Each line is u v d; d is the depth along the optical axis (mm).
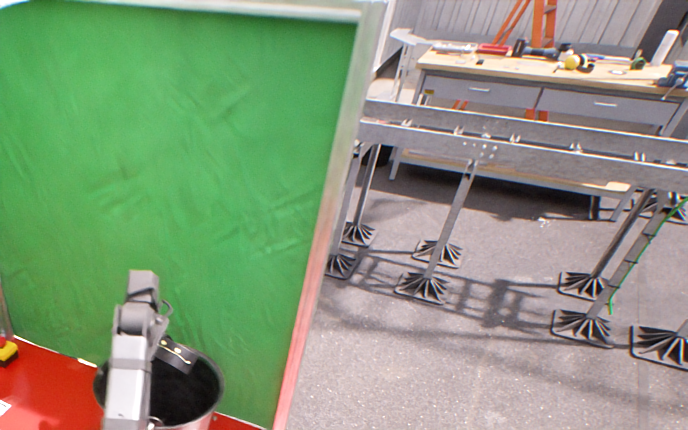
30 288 1653
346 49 877
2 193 1460
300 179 1046
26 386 1681
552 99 3852
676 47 5966
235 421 1555
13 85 1235
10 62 1202
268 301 1260
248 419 1546
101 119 1177
